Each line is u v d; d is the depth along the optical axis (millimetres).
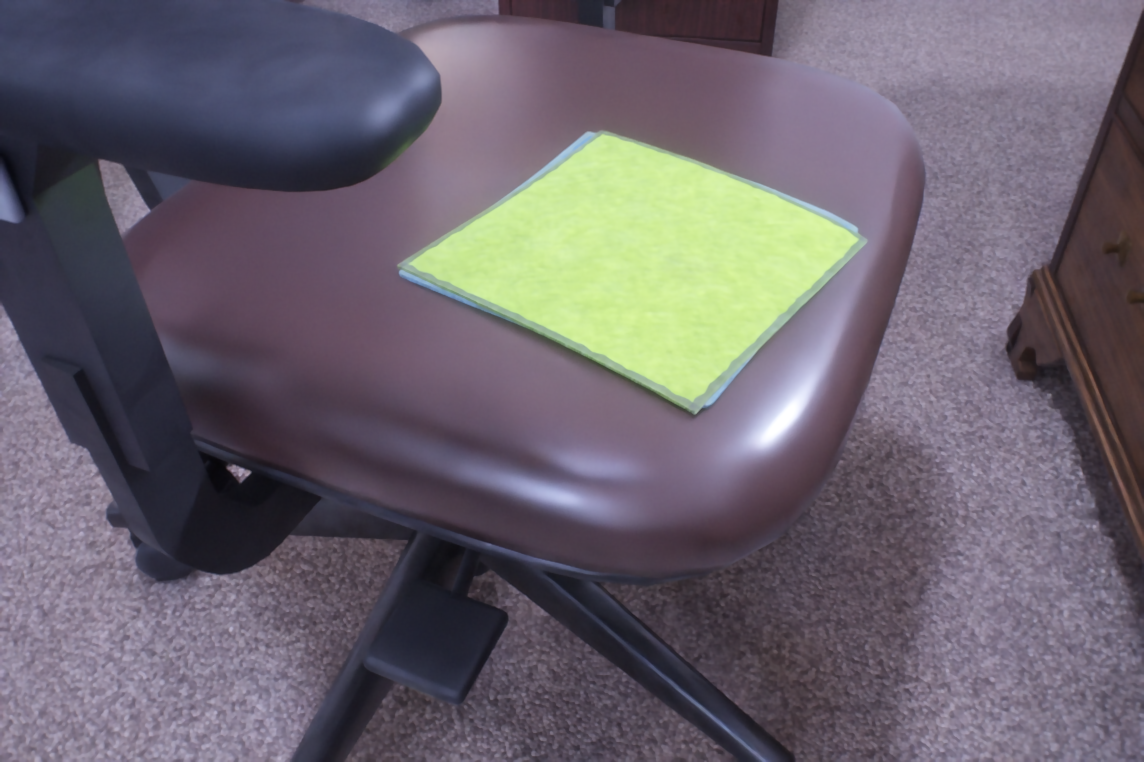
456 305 557
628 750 902
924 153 1660
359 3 2151
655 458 476
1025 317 1233
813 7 2103
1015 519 1090
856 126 707
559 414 495
